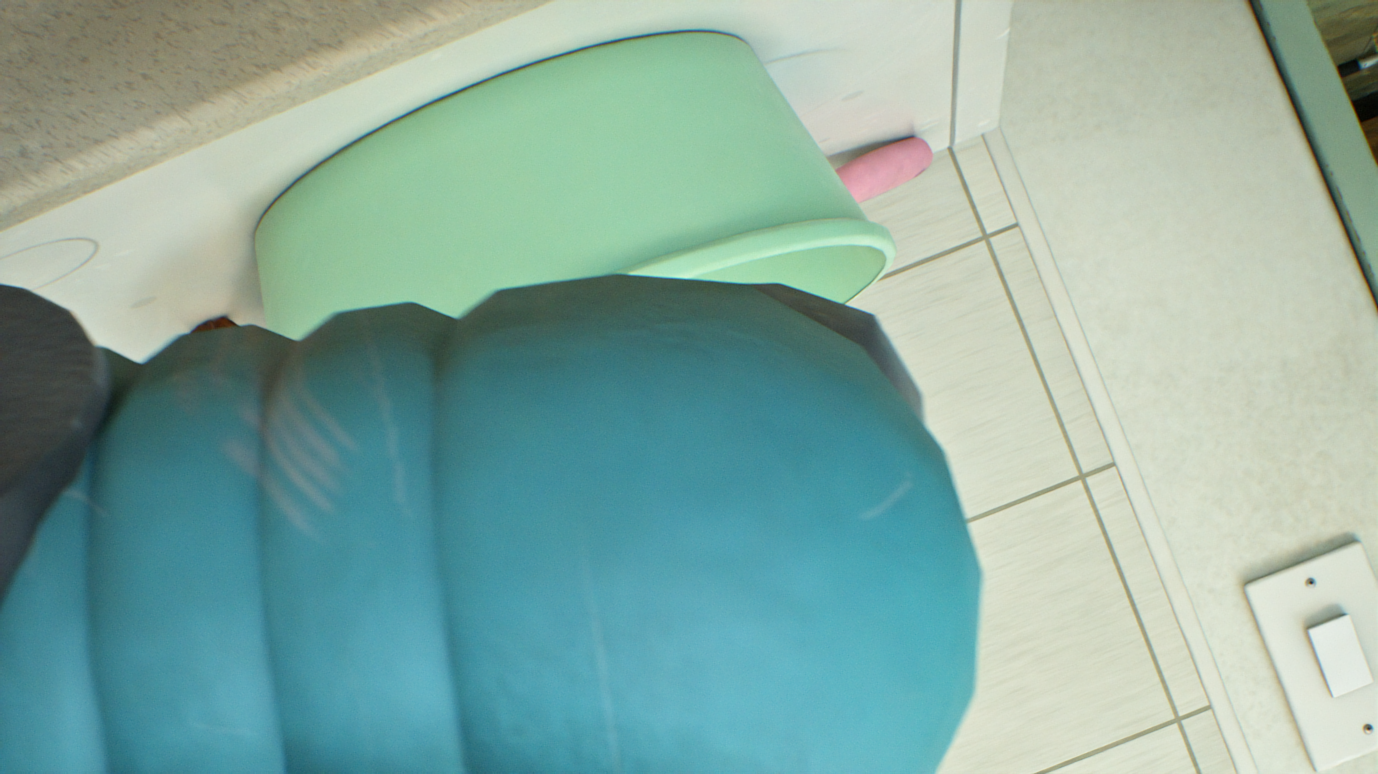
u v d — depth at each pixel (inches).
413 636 2.25
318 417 2.31
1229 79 69.39
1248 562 69.23
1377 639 68.65
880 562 2.30
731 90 50.66
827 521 2.28
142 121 41.72
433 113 49.22
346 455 2.29
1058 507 69.24
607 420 2.27
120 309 54.55
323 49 41.56
